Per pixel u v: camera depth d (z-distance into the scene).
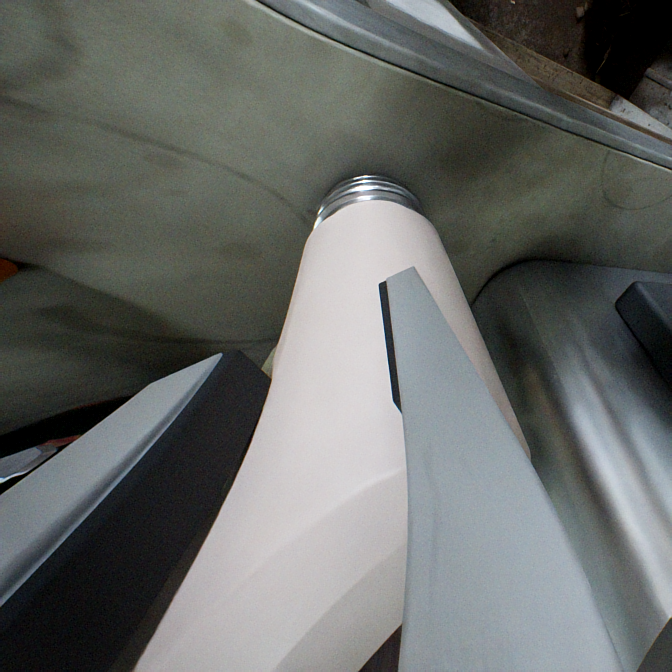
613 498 0.121
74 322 0.140
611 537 0.118
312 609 0.052
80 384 0.158
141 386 0.167
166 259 0.132
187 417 0.058
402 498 0.054
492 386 0.076
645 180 0.189
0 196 0.113
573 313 0.173
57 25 0.095
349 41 0.104
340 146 0.122
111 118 0.105
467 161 0.143
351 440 0.057
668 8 1.015
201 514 0.057
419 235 0.106
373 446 0.056
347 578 0.053
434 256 0.102
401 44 0.112
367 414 0.059
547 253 0.203
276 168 0.120
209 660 0.052
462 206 0.158
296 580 0.052
